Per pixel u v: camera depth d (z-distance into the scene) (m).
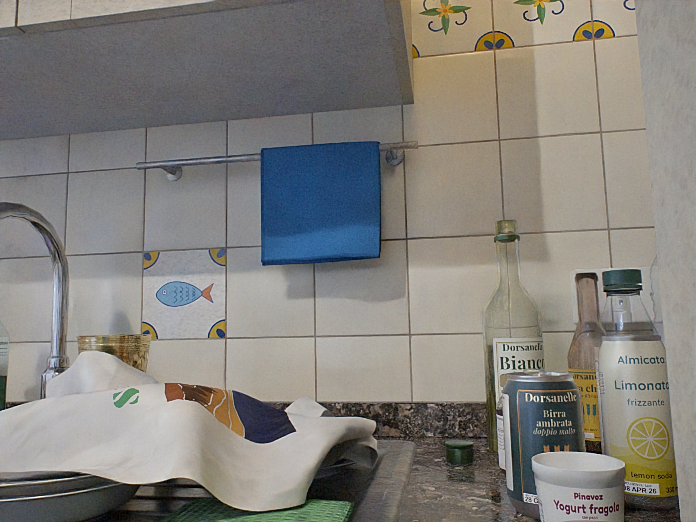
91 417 0.489
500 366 0.702
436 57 0.914
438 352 0.859
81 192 0.997
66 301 0.852
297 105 0.906
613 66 0.863
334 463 0.604
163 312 0.943
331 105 0.909
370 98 0.885
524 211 0.861
